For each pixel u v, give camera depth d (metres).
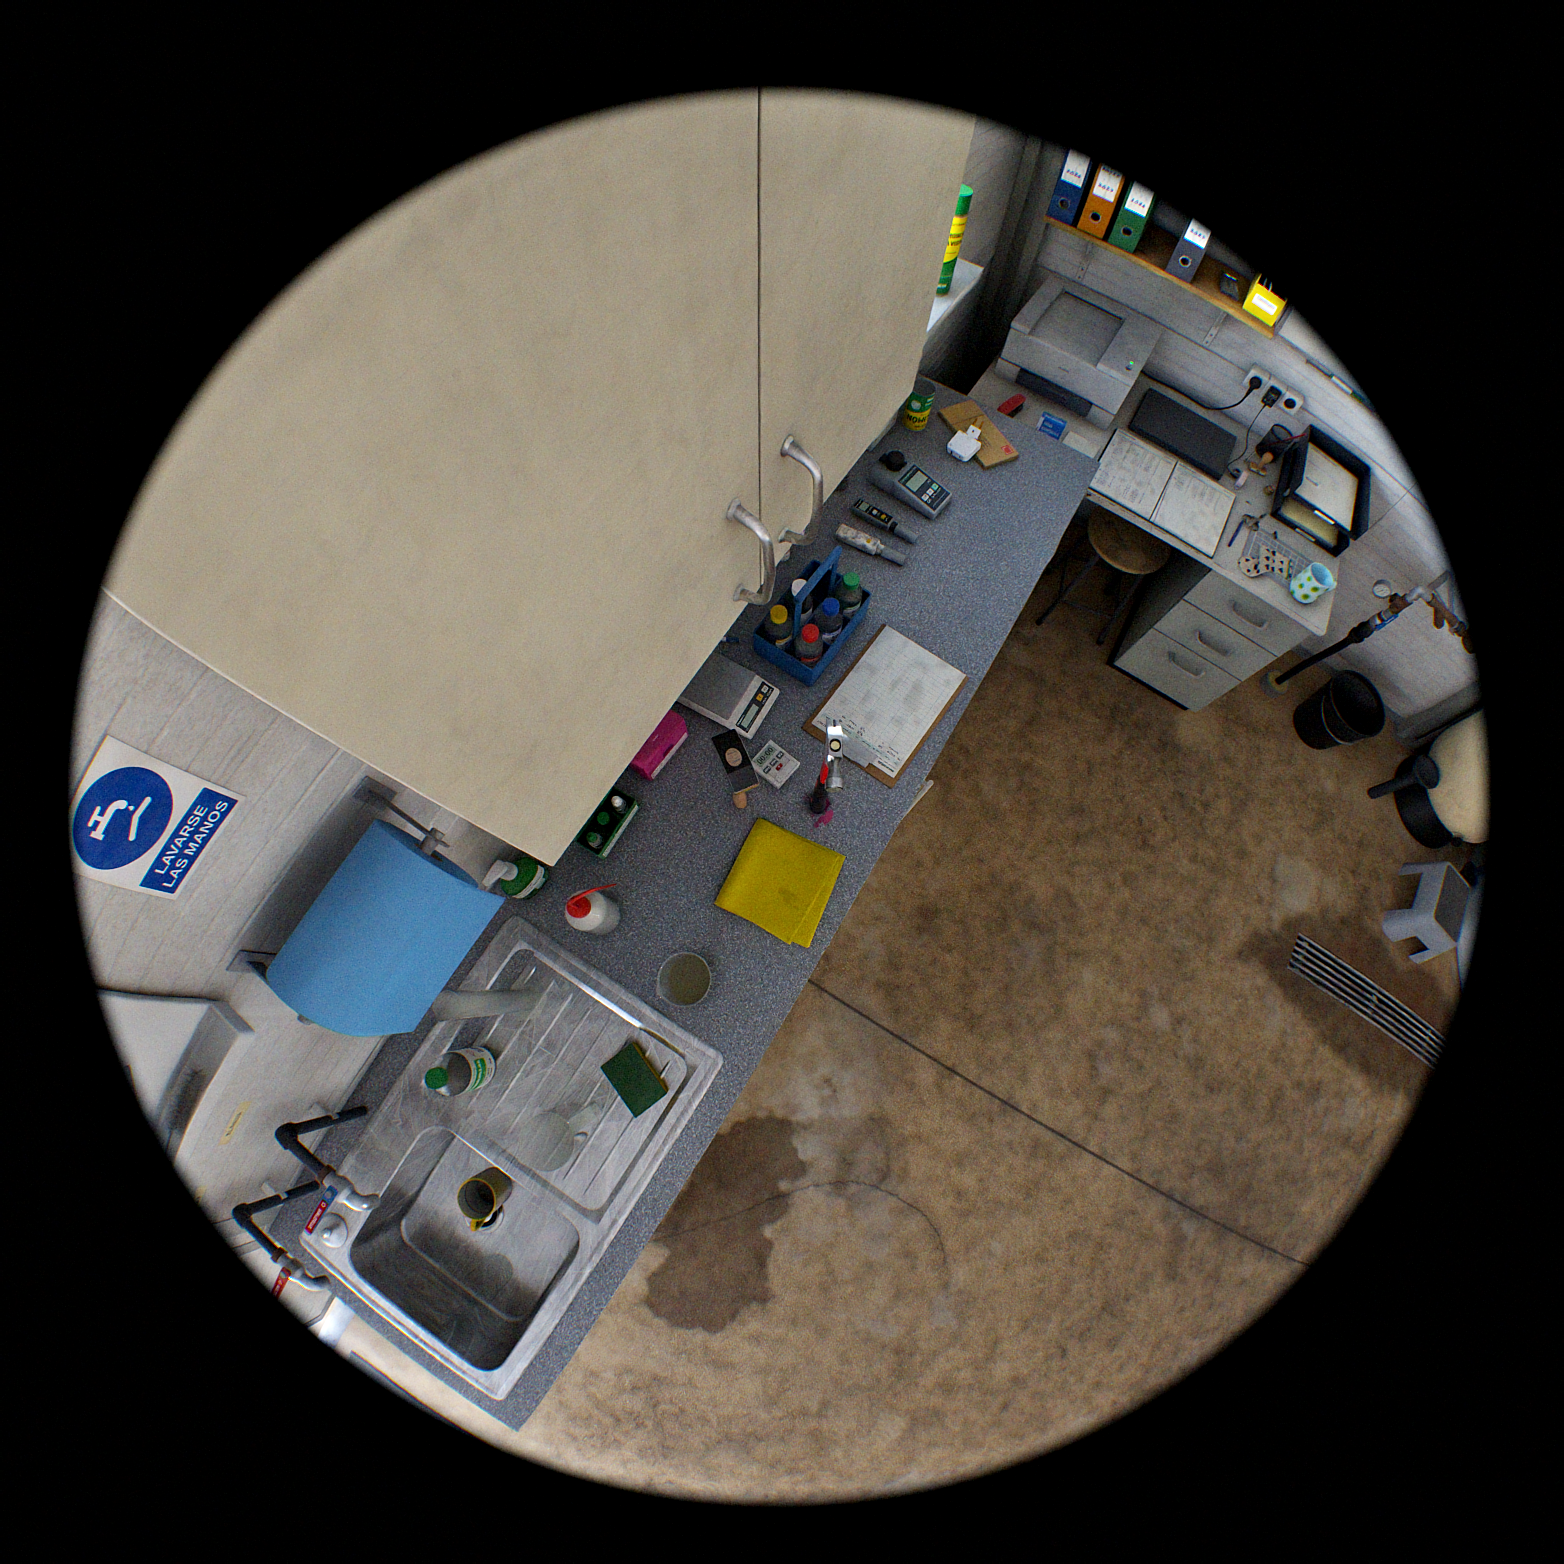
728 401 0.441
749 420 0.484
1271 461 1.776
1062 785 2.234
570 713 0.490
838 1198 1.829
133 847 0.472
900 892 2.108
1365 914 2.114
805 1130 1.886
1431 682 2.081
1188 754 2.284
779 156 0.316
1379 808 2.242
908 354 0.724
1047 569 2.482
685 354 0.365
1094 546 2.008
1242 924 2.098
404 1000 0.720
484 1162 1.194
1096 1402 1.625
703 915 1.186
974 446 1.501
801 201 0.364
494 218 0.205
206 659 0.208
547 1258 1.144
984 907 2.100
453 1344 0.956
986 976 2.034
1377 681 2.274
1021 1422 1.614
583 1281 0.991
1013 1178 1.851
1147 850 2.171
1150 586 2.327
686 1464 1.564
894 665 1.346
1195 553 1.660
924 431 1.553
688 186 0.278
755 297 0.391
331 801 0.693
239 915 0.638
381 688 0.301
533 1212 1.169
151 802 0.474
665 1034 1.119
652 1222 1.028
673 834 1.230
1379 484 1.659
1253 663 1.876
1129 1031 1.988
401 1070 1.087
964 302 1.800
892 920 2.080
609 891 1.195
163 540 0.168
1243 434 1.814
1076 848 2.167
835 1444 1.599
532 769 0.484
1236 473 1.748
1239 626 1.796
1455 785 1.901
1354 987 2.034
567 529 0.365
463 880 0.724
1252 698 2.365
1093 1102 1.921
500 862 1.040
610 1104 1.088
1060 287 1.717
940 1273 1.766
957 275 1.331
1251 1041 1.979
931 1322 1.721
